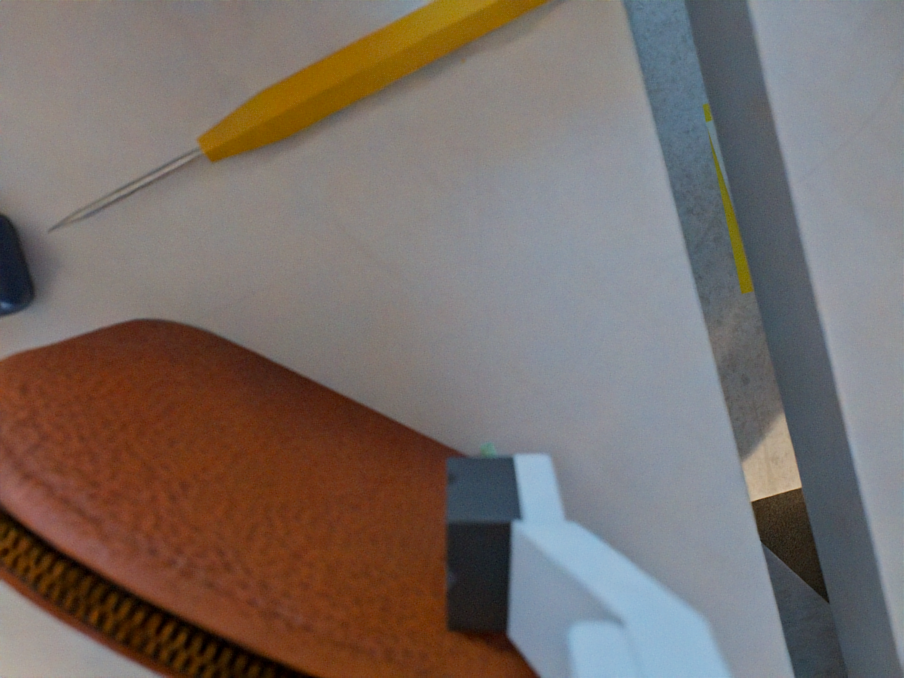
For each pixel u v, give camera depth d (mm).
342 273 147
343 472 113
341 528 98
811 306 152
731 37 152
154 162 144
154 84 142
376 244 147
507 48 142
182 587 78
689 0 167
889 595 158
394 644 84
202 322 148
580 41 142
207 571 81
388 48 132
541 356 150
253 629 78
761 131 151
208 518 87
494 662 90
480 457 96
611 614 69
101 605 77
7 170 144
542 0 134
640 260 147
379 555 96
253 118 134
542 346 150
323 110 136
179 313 148
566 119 144
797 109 144
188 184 145
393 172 145
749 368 567
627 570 74
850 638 184
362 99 143
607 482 154
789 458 577
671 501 154
